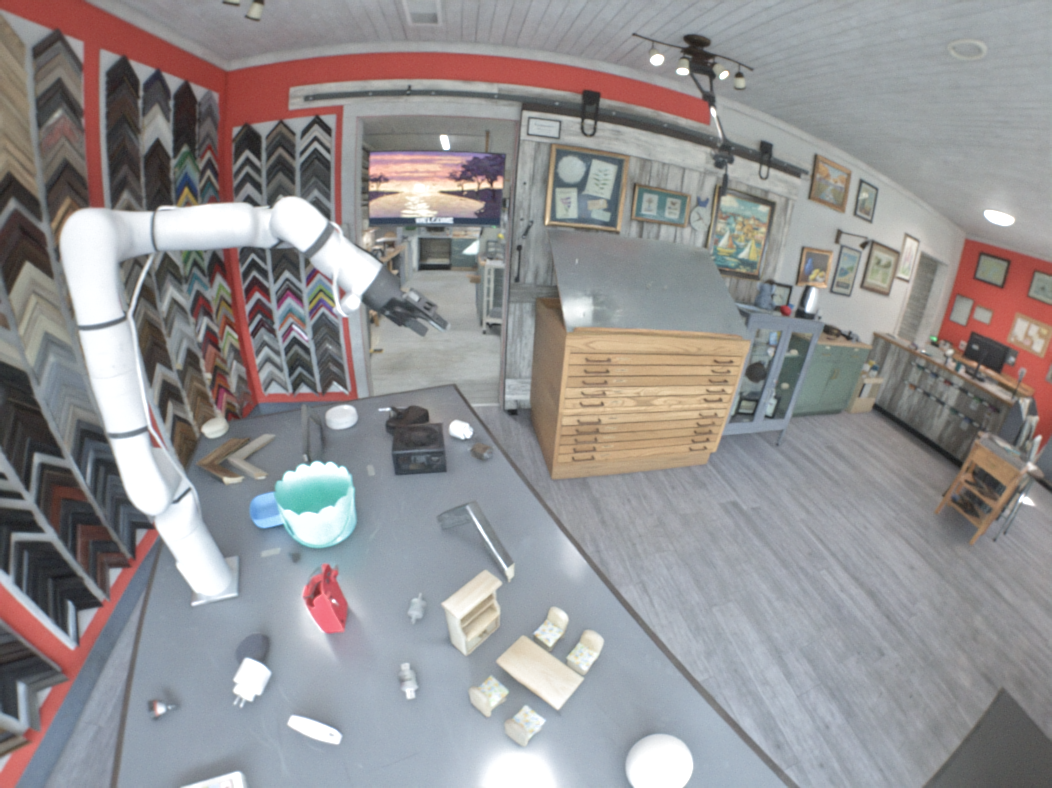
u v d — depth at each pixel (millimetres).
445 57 1877
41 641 502
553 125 2180
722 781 388
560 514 2126
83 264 264
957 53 726
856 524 2087
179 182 1381
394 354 4042
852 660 1229
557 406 2164
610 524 2081
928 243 3424
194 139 1398
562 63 2029
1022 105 744
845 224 3055
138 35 735
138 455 397
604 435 2291
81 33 480
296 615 590
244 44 1323
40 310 657
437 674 549
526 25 1609
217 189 1763
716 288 2372
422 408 1271
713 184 2608
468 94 2000
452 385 1568
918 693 984
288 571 676
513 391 3039
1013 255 2851
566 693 496
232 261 2119
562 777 408
